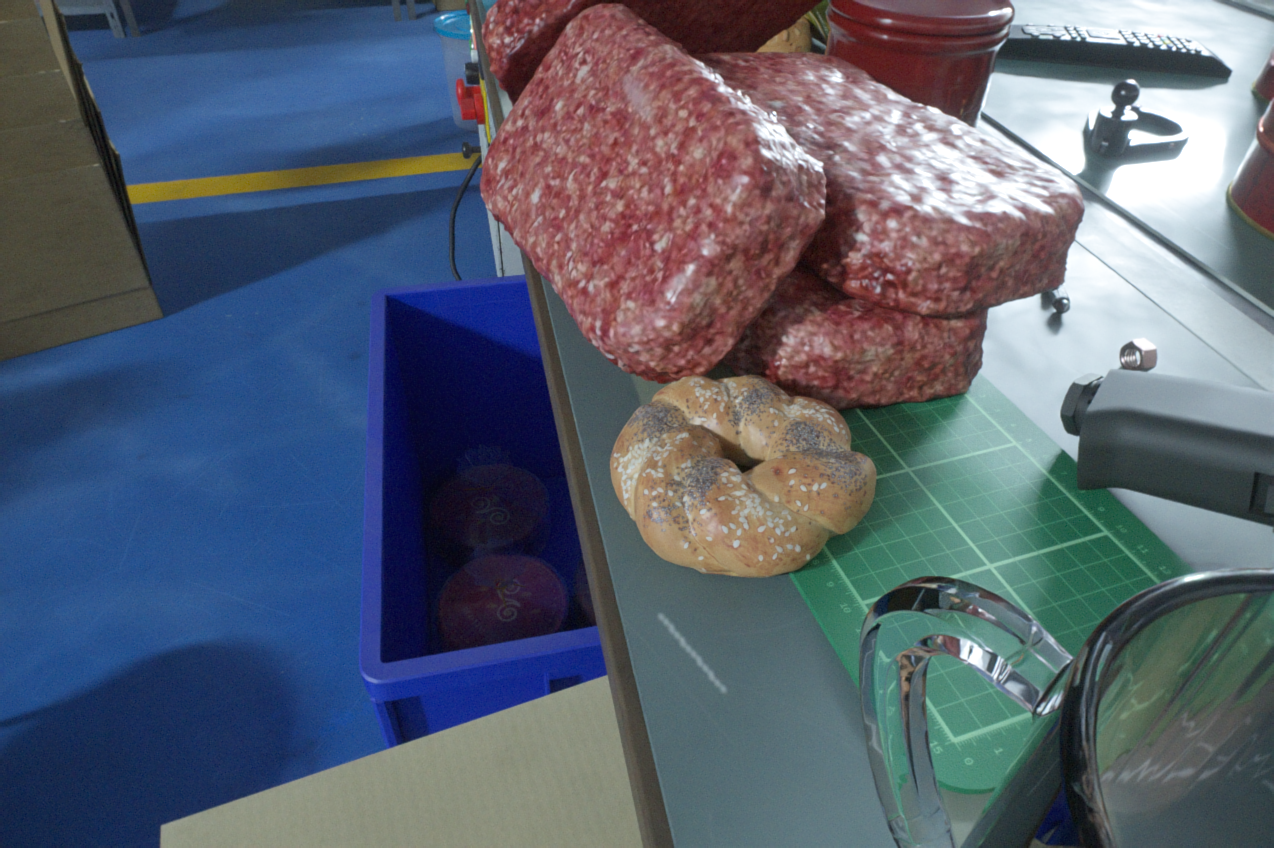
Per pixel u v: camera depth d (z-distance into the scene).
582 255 0.348
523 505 1.244
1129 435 0.290
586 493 0.313
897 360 0.334
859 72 0.441
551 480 1.369
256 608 1.179
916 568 0.282
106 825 0.945
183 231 2.029
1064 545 0.292
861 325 0.329
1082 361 0.384
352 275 1.887
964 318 0.335
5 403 1.513
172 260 1.921
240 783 0.985
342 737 1.033
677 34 0.473
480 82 1.207
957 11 0.472
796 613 0.270
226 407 1.518
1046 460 0.326
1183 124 0.615
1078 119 0.642
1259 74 0.701
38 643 1.126
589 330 0.332
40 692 1.070
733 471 0.277
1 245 1.487
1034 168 0.347
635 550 0.289
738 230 0.291
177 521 1.302
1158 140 0.590
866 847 0.214
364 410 1.521
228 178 2.265
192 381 1.575
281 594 1.198
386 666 0.668
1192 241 0.489
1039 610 0.270
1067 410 0.324
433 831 0.479
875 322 0.330
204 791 0.977
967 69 0.474
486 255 1.972
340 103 2.725
